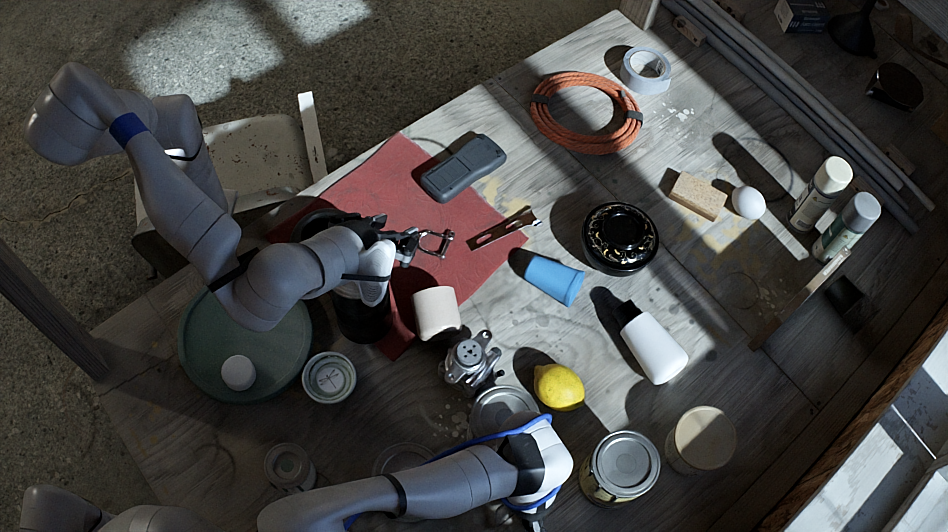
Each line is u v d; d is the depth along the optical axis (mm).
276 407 1305
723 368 1402
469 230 1498
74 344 1167
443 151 1582
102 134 810
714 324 1444
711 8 1846
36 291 1038
